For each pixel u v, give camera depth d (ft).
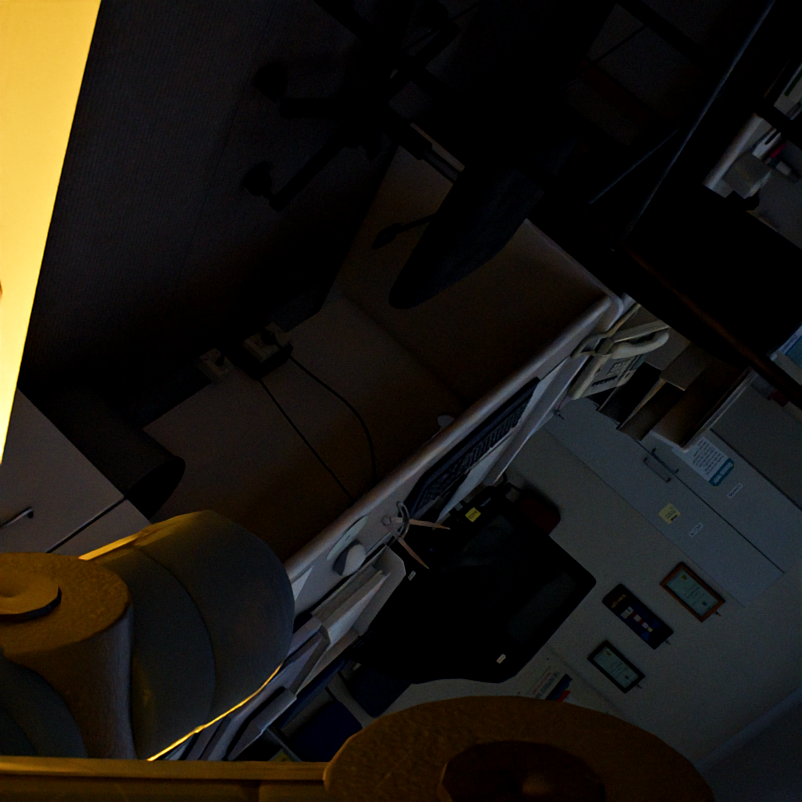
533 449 25.429
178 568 0.340
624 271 7.333
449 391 11.854
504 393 9.184
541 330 10.861
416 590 9.922
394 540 9.963
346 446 11.015
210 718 0.347
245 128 8.376
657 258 7.345
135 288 8.817
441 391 11.817
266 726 8.953
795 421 21.209
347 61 8.868
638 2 7.297
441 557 9.979
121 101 6.911
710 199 8.039
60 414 8.768
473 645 9.818
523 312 10.888
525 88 12.278
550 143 8.224
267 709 9.027
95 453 8.653
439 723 0.194
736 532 20.952
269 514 10.297
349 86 9.211
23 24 1.777
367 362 11.702
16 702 0.271
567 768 0.181
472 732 0.192
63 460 7.528
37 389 8.709
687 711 26.330
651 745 0.191
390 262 11.561
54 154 2.095
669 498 21.499
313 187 10.095
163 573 0.335
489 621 9.728
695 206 7.841
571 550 26.145
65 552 7.164
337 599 9.433
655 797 0.177
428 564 9.850
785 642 23.783
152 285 9.008
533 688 27.217
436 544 10.058
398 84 8.839
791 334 7.362
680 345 11.732
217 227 9.182
